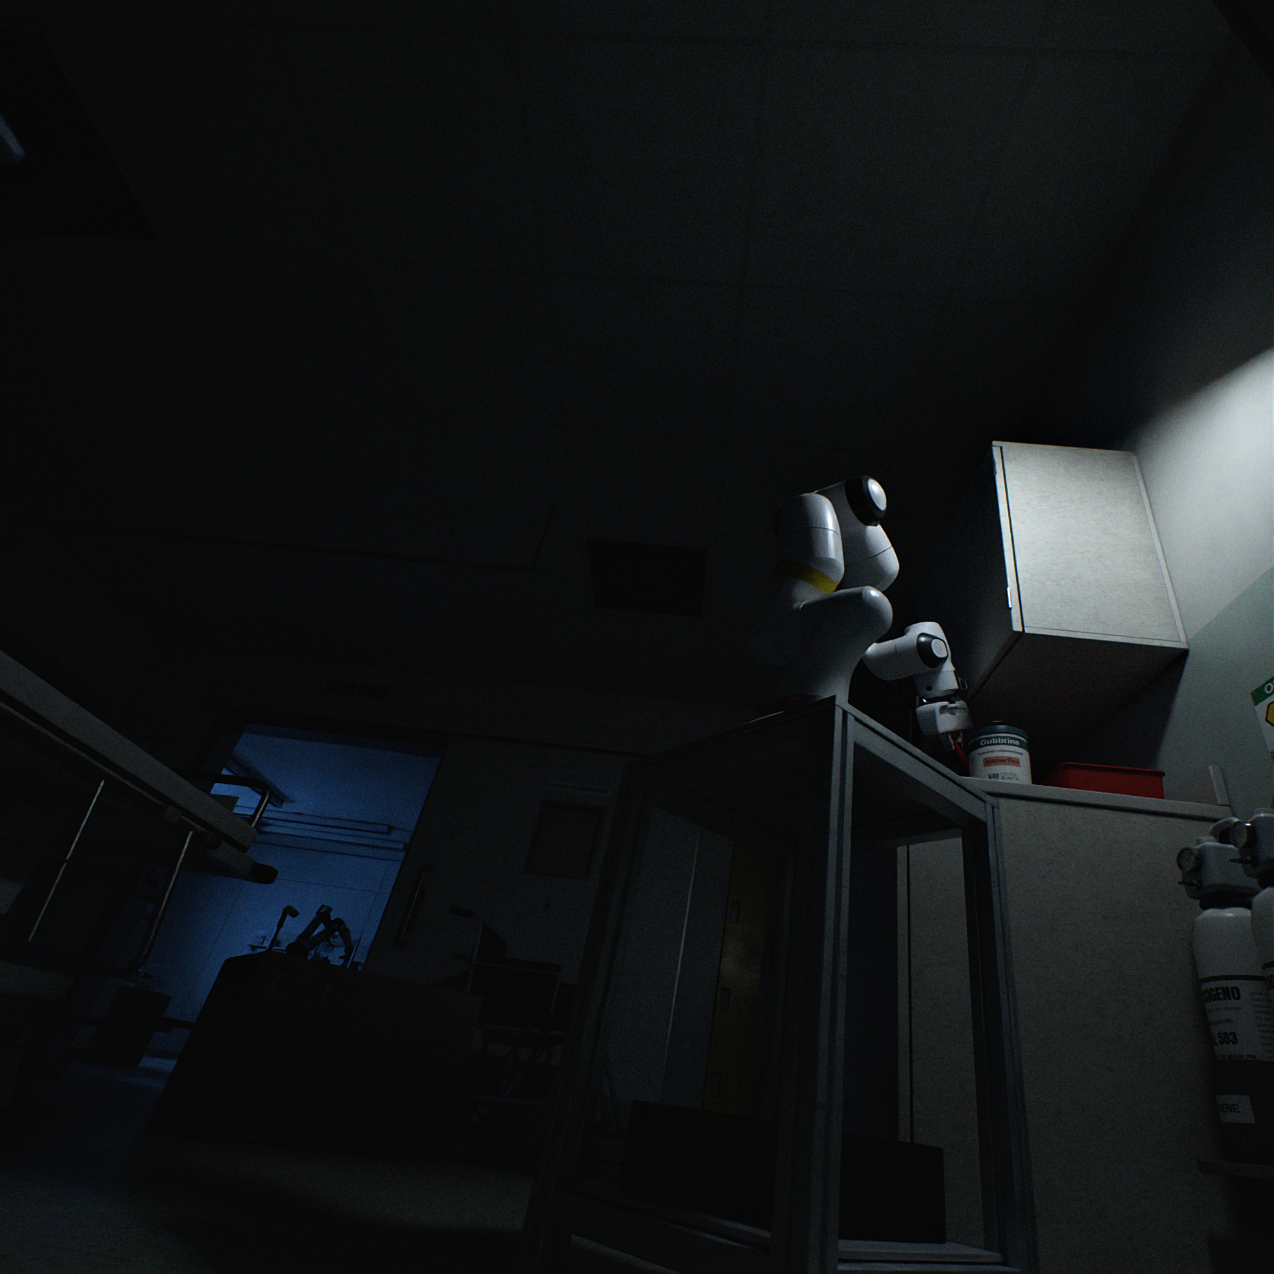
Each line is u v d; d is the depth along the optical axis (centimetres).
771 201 207.0
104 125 213.3
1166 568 160.8
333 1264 92.6
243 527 369.6
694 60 181.7
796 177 200.9
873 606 120.6
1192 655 148.0
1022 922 120.1
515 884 391.3
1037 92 178.1
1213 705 139.5
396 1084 223.3
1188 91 174.1
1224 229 158.8
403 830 891.7
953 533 206.0
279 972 214.4
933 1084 107.5
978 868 104.7
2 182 231.6
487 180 212.3
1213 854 112.4
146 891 408.6
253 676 475.3
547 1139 89.1
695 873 401.7
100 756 151.5
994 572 168.4
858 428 268.8
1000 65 174.7
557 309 244.2
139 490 355.2
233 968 234.4
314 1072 211.4
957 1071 108.4
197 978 941.1
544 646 429.1
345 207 224.5
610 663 435.6
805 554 130.6
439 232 227.3
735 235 216.2
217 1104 195.5
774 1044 114.1
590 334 250.5
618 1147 326.1
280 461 324.8
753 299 232.2
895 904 122.7
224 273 249.2
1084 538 165.9
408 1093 224.4
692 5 172.8
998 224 204.3
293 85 198.0
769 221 211.6
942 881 123.9
